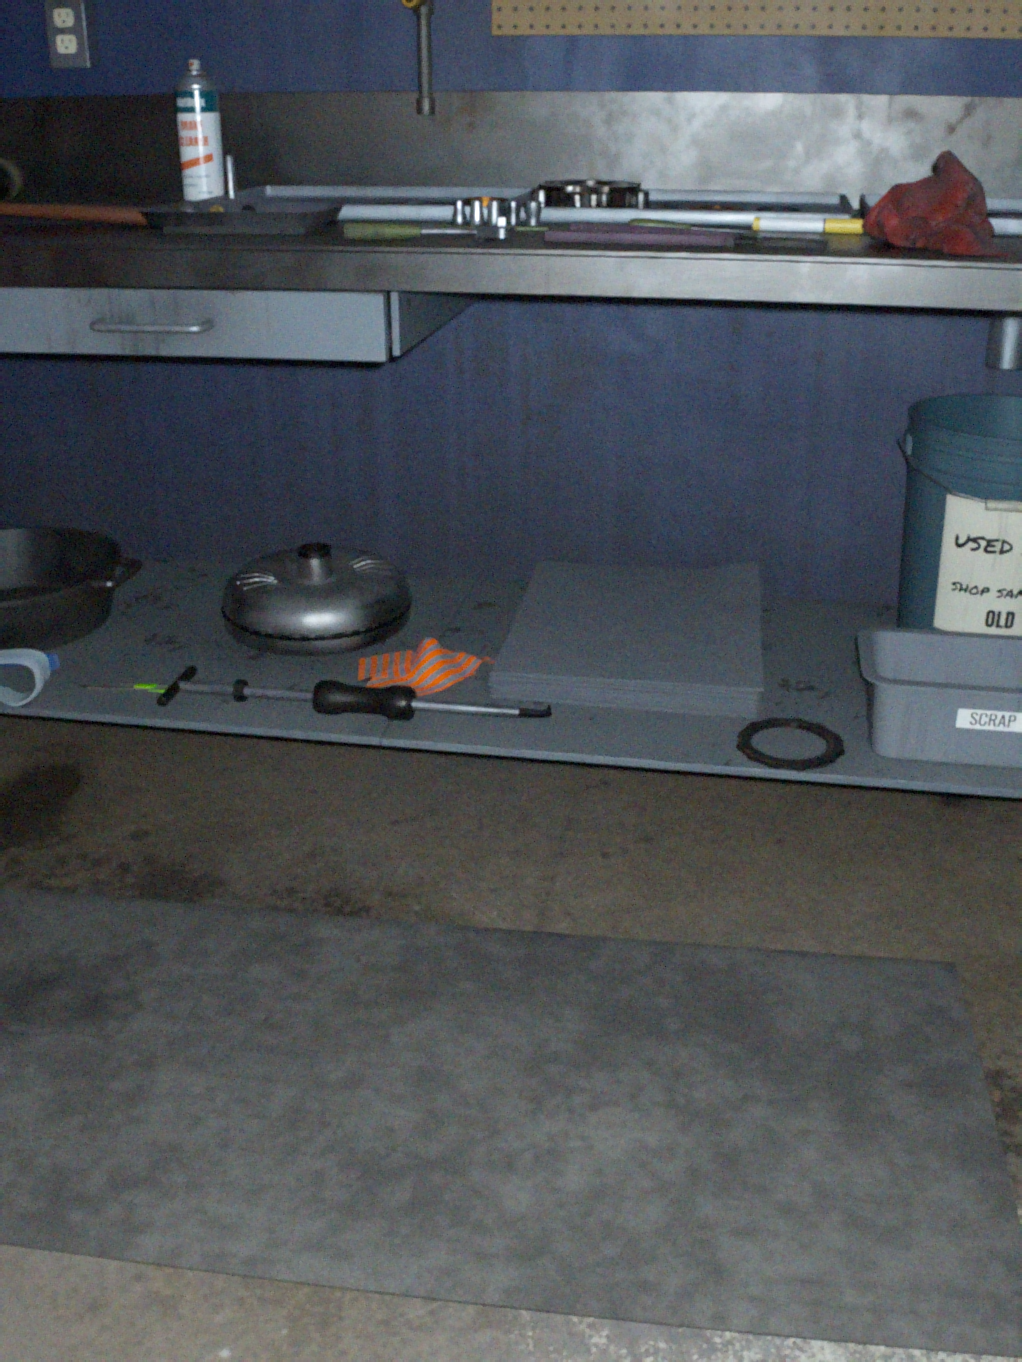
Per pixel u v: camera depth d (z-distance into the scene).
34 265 1.587
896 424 2.186
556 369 2.250
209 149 2.011
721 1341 1.188
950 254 1.455
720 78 2.018
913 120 1.966
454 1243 1.283
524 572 2.412
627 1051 1.540
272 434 2.390
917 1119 1.434
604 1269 1.253
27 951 1.714
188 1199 1.331
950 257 1.430
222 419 2.395
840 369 2.166
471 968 1.685
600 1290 1.231
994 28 1.902
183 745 2.261
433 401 2.312
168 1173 1.365
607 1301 1.222
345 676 2.003
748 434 2.237
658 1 1.969
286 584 2.085
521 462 2.329
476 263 1.494
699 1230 1.297
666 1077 1.498
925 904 1.823
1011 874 1.890
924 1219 1.304
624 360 2.223
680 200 1.986
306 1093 1.476
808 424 2.212
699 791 2.114
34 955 1.705
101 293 1.601
